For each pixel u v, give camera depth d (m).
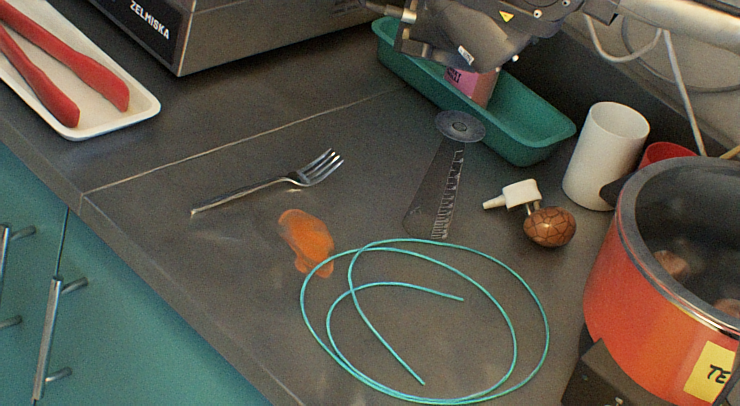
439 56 1.406
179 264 1.621
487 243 1.770
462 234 1.772
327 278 1.660
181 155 1.761
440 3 1.255
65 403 1.843
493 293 1.705
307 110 1.885
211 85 1.878
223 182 1.742
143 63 1.880
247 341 1.558
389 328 1.622
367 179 1.808
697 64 1.862
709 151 1.845
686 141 1.863
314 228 1.718
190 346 1.643
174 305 1.608
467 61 1.280
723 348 1.449
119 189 1.690
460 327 1.650
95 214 1.662
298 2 1.918
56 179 1.695
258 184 1.734
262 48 1.921
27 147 1.718
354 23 2.020
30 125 1.738
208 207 1.698
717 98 1.855
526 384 1.606
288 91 1.906
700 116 1.878
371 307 1.641
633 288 1.496
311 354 1.566
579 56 1.938
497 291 1.709
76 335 1.787
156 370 1.697
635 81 1.892
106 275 1.714
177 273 1.610
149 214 1.670
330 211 1.747
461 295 1.690
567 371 1.636
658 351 1.487
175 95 1.845
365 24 2.065
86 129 1.755
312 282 1.649
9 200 1.810
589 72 1.934
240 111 1.851
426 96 1.956
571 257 1.786
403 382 1.566
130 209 1.669
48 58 1.841
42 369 1.774
